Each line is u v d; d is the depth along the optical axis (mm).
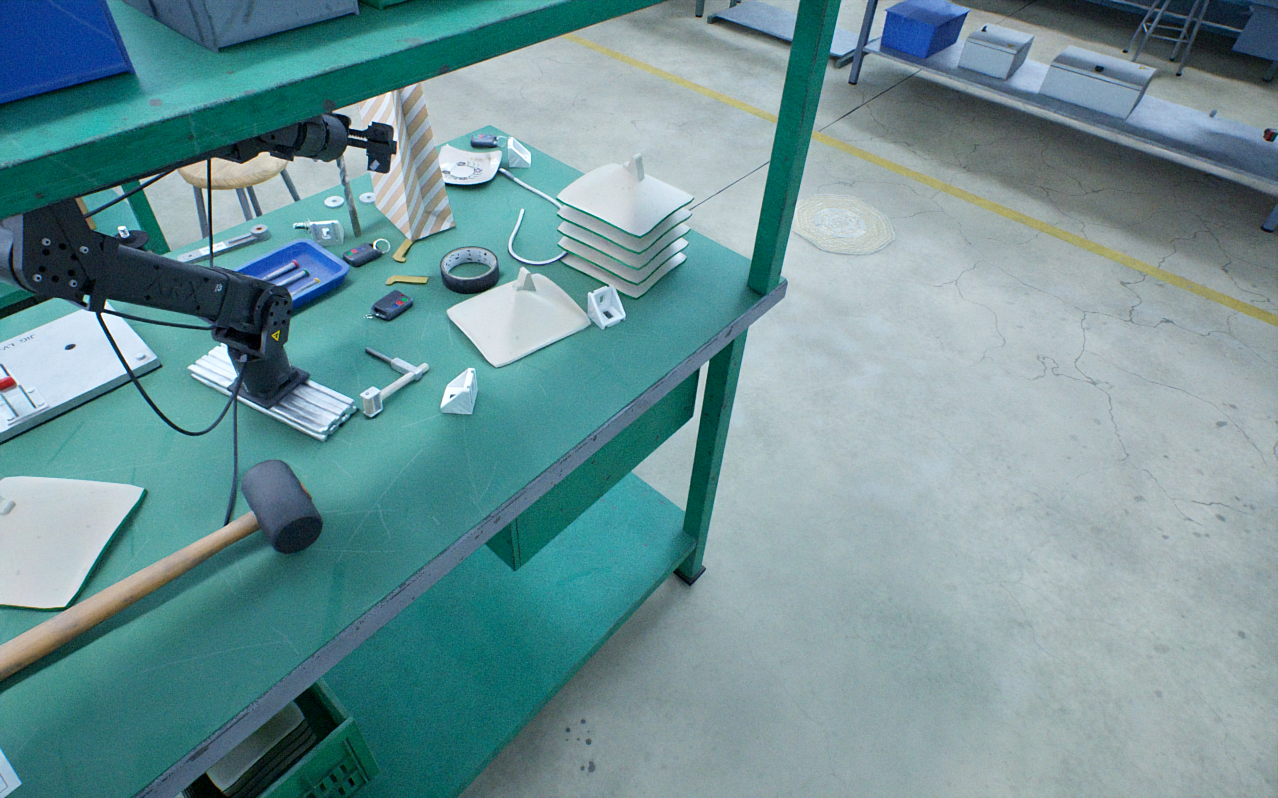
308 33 479
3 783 607
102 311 653
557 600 1501
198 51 449
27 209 357
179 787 639
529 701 1352
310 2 479
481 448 893
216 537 748
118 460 852
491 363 998
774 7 4689
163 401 921
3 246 574
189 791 1173
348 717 1105
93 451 859
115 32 405
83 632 690
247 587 745
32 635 671
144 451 863
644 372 1005
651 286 1132
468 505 832
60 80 396
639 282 1099
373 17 506
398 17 509
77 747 630
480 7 532
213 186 1988
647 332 1067
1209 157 3099
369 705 1332
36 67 386
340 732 1088
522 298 1031
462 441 900
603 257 1128
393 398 946
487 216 1268
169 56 441
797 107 947
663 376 1003
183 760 630
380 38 479
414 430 908
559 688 1396
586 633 1453
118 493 803
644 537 1622
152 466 848
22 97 387
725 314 1107
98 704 656
